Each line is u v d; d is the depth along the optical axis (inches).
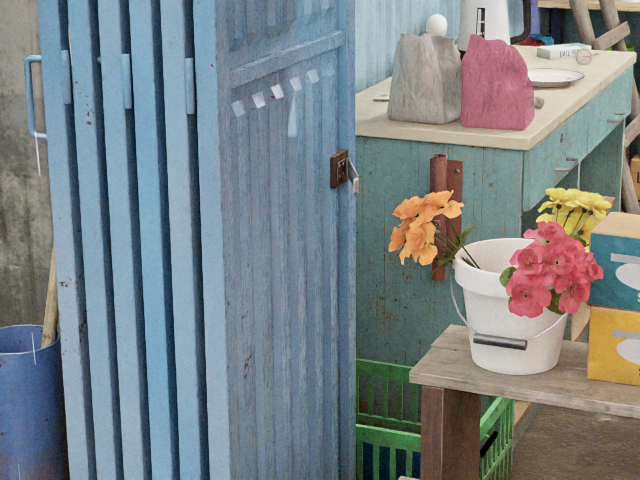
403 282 134.56
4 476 114.93
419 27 161.56
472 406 101.74
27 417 113.25
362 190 133.57
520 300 87.19
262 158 91.86
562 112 135.64
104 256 91.19
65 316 93.57
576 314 166.41
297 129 96.56
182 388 91.39
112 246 90.46
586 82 149.61
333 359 107.68
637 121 184.64
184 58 84.54
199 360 90.78
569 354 97.90
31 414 113.31
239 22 86.59
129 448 94.53
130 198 89.09
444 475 97.05
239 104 88.59
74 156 90.62
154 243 89.15
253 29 88.76
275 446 100.23
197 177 87.72
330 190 103.32
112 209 89.66
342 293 108.30
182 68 84.75
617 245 90.51
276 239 95.73
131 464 94.85
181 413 91.99
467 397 100.25
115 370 94.12
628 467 136.72
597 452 139.93
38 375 112.72
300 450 103.55
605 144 170.56
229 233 87.77
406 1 157.31
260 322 94.67
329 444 109.26
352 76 103.88
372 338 137.62
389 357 137.46
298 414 102.61
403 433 117.02
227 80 85.18
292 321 100.33
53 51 88.10
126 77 86.14
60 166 90.33
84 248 91.44
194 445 92.29
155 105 86.33
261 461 97.70
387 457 121.36
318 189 101.19
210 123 85.09
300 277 99.93
